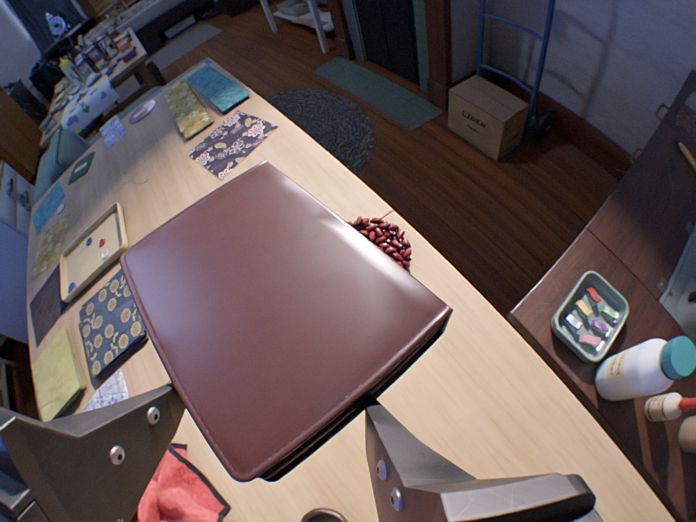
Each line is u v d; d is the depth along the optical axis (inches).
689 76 21.06
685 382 11.39
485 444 10.22
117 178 21.96
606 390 12.05
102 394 13.92
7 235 40.23
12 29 103.55
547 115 49.83
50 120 46.43
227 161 19.26
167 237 5.76
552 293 15.79
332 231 5.53
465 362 11.75
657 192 16.61
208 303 4.87
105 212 19.48
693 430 9.25
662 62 27.93
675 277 13.99
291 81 80.38
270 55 91.06
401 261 13.55
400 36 60.50
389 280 4.91
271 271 5.14
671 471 9.58
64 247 20.15
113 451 2.79
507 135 51.15
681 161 17.09
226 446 3.61
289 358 4.30
